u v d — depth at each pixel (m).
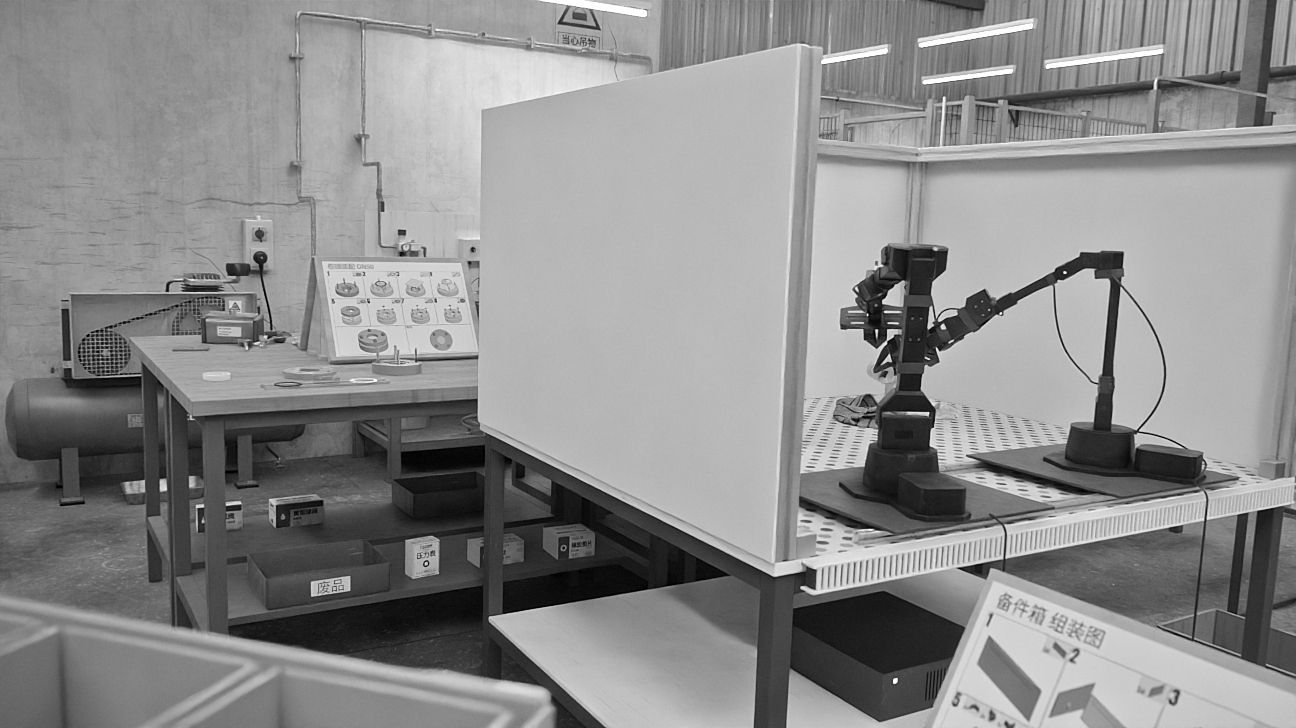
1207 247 2.437
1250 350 2.360
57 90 4.502
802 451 2.370
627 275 1.910
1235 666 0.886
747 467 1.609
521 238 2.316
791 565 1.585
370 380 2.623
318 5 5.017
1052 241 2.806
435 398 2.578
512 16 5.537
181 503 2.845
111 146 4.636
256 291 5.038
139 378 4.450
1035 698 1.006
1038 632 1.034
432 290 3.140
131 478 4.744
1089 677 0.976
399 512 3.558
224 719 0.395
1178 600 3.604
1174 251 2.507
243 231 4.949
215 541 2.376
